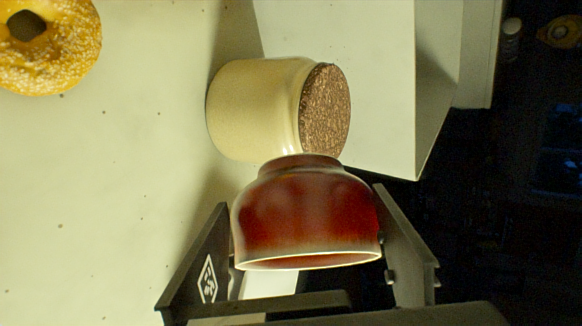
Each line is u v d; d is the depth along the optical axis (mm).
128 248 308
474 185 3572
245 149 358
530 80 3353
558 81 3241
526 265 4423
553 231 3988
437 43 1042
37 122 236
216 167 393
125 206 301
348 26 587
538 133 3527
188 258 121
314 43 640
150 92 309
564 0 2923
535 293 4570
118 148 289
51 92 226
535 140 3608
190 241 372
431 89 1076
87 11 230
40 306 252
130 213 306
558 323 4405
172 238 350
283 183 162
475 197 3637
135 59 292
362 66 610
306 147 323
